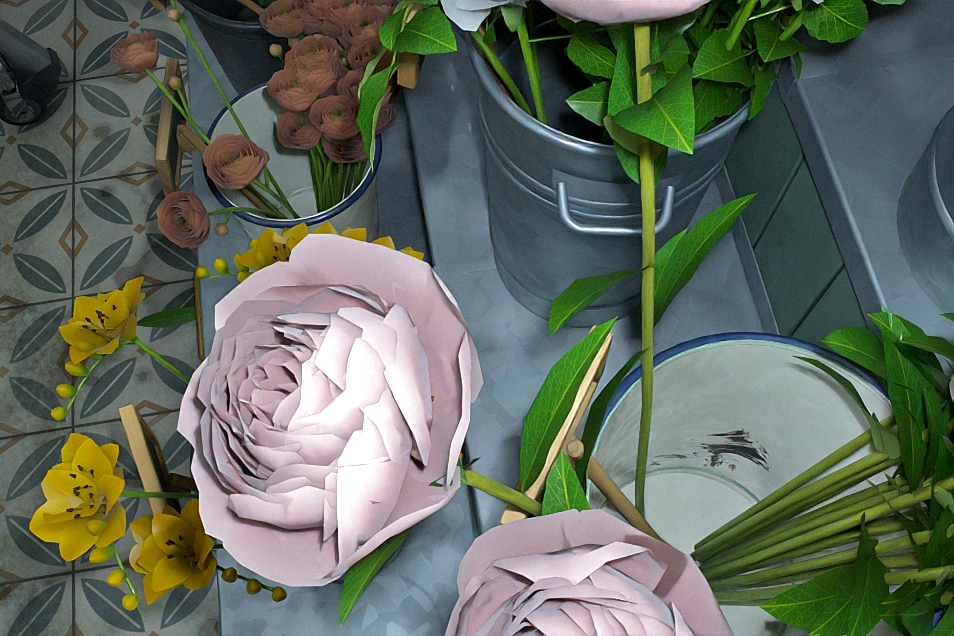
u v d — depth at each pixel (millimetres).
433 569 998
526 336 856
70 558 549
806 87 685
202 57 927
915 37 703
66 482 574
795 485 616
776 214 792
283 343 296
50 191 1448
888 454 499
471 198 915
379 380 268
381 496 268
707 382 611
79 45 1563
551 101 810
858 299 645
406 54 520
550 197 651
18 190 1449
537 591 292
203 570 586
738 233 884
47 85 1493
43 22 1583
